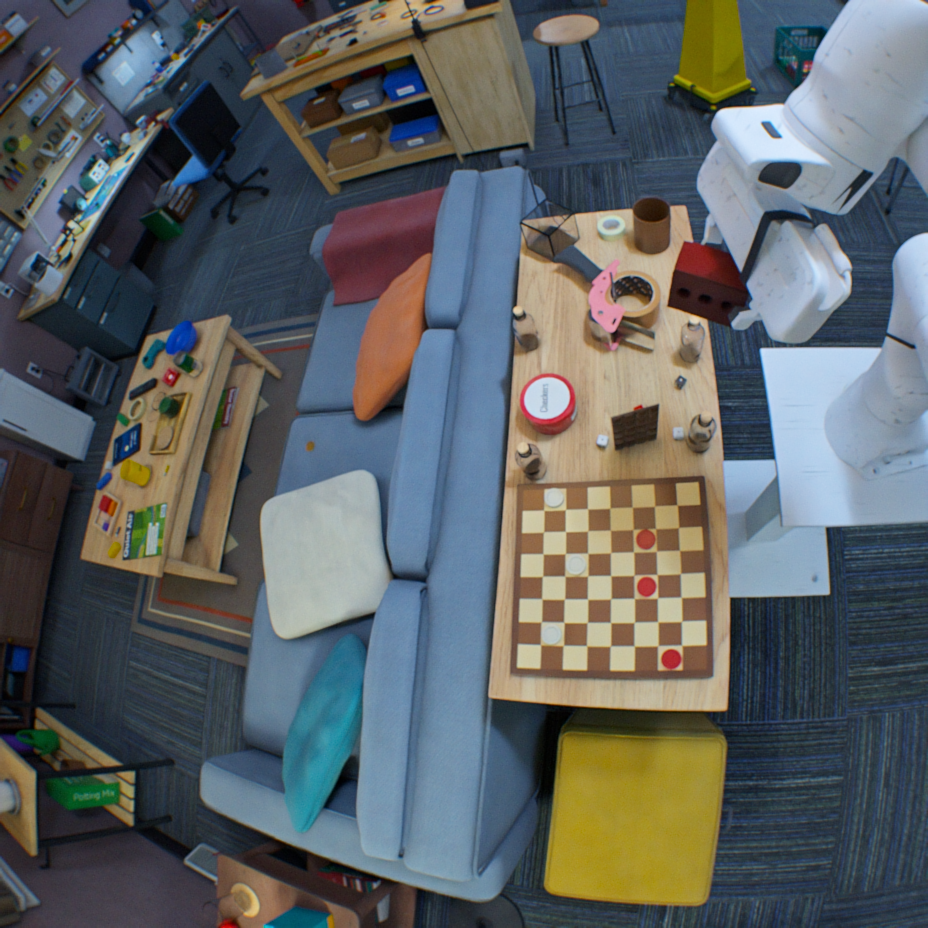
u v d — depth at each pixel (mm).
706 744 955
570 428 800
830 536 1366
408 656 828
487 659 833
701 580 647
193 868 1431
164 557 1574
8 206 2130
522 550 741
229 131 2597
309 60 1878
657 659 628
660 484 713
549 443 802
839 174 259
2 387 2085
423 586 901
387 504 1370
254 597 1916
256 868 951
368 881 1156
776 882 1031
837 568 1326
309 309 2419
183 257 3118
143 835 1559
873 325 1535
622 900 869
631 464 749
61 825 1352
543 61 2724
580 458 777
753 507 1365
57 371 2680
